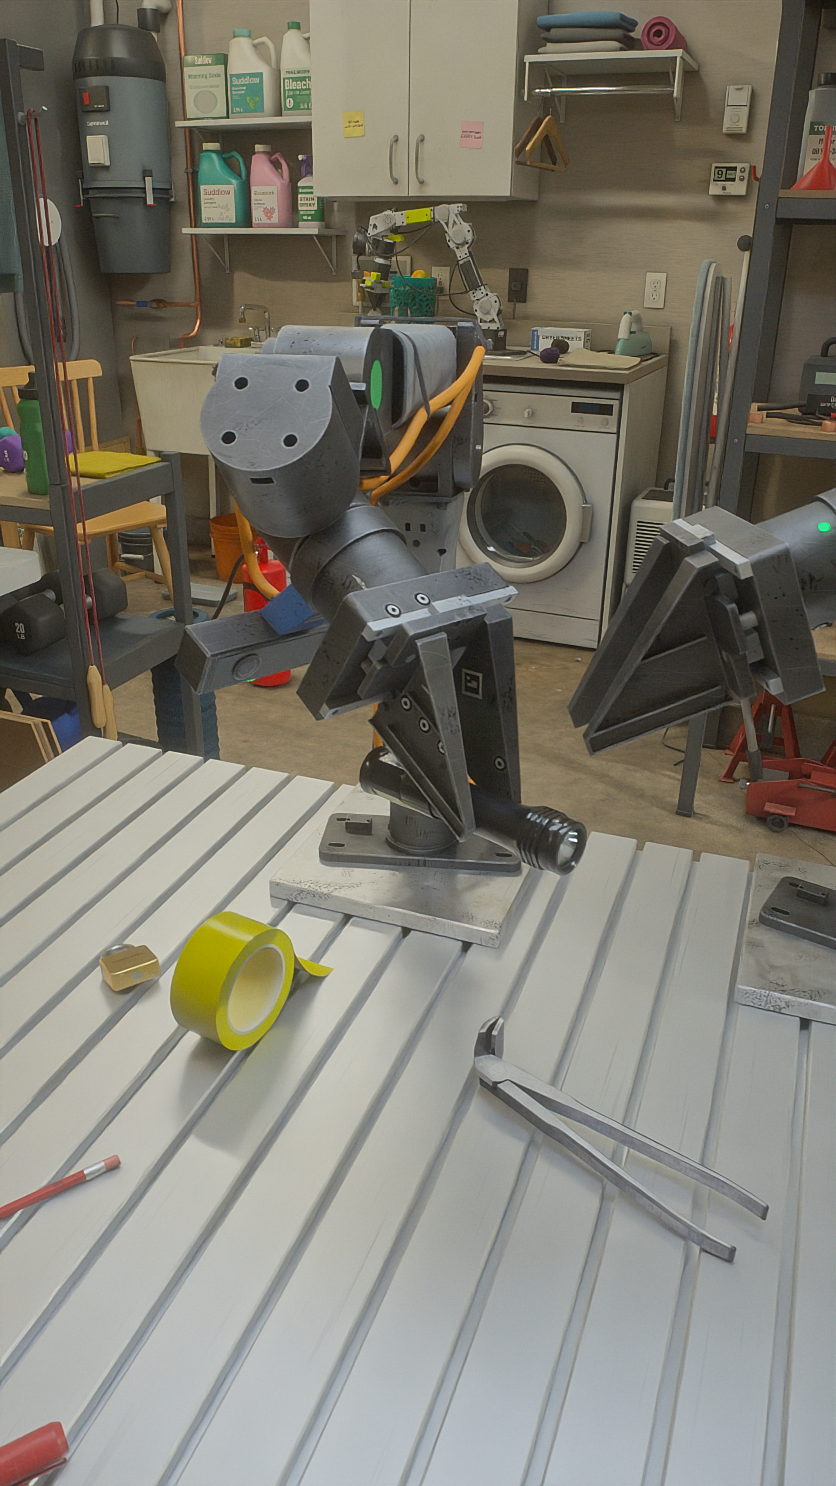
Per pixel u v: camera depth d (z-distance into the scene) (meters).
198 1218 0.634
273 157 3.784
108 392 4.464
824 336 2.431
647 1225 0.634
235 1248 0.616
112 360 4.448
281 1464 0.504
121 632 2.292
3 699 2.514
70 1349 0.555
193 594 4.066
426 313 3.633
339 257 3.978
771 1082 0.745
